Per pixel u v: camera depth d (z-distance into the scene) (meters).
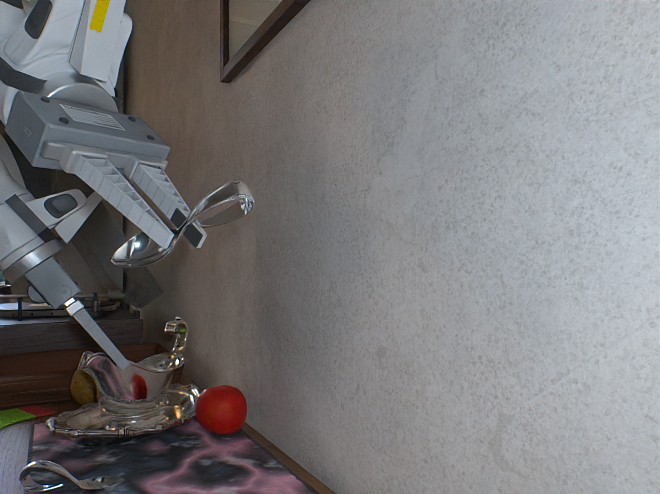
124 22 0.414
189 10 1.077
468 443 0.354
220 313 0.866
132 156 0.392
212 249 0.911
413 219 0.409
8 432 0.666
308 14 0.579
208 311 0.931
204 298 0.955
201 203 0.336
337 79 0.519
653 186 0.247
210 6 0.935
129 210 0.339
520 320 0.316
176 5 1.189
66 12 0.379
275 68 0.663
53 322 1.062
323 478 0.539
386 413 0.440
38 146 0.348
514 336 0.320
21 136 0.360
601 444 0.269
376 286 0.455
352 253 0.491
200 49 0.995
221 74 0.816
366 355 0.468
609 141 0.266
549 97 0.299
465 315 0.357
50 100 0.376
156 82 1.405
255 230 0.722
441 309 0.379
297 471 0.531
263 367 0.691
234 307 0.801
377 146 0.455
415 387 0.405
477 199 0.348
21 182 0.655
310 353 0.568
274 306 0.659
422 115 0.400
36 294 0.576
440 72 0.382
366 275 0.469
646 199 0.250
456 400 0.364
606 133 0.268
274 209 0.662
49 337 1.050
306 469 0.574
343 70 0.509
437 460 0.382
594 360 0.273
